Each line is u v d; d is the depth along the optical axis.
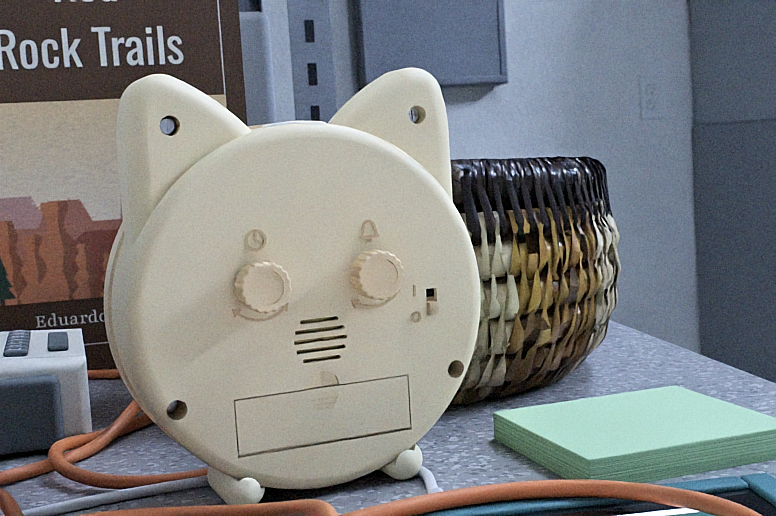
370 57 2.867
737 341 2.983
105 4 0.590
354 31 2.956
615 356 0.573
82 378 0.449
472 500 0.313
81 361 0.450
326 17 1.062
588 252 0.490
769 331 2.810
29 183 0.585
